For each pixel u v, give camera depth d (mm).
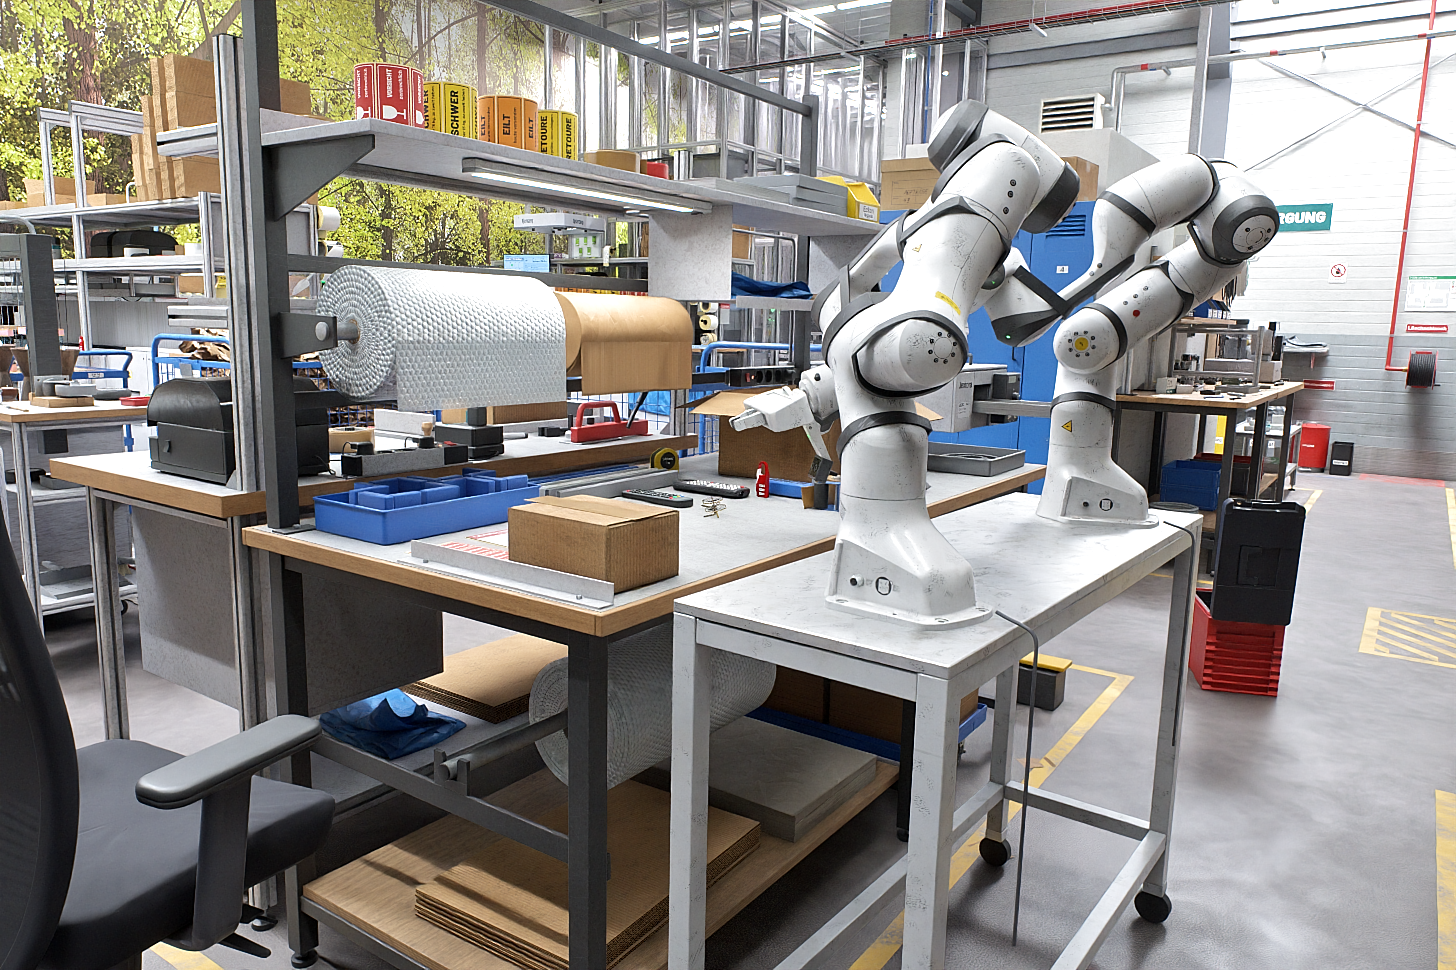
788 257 12964
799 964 1622
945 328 1165
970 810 2154
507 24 10767
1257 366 5872
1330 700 3435
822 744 2419
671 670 1946
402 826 2443
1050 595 1365
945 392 3177
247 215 1788
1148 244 5725
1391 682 3629
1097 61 10060
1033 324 1732
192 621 2192
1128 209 1671
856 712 2649
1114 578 1545
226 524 1902
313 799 1472
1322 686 3571
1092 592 1460
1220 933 2086
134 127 6255
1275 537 3316
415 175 2328
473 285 1807
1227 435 5019
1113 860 2364
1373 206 8902
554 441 2722
